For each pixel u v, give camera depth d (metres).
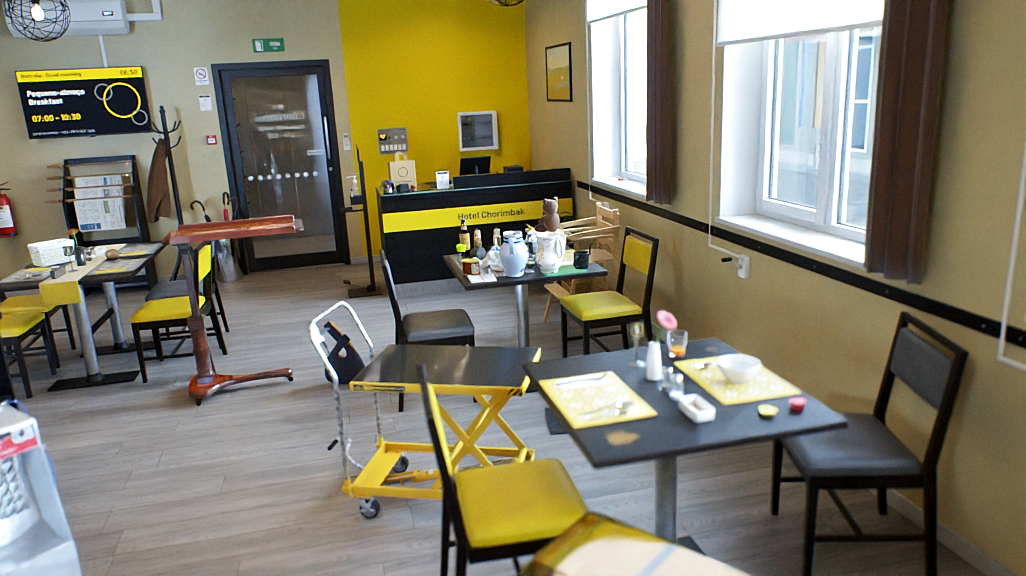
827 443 2.667
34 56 6.819
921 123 2.549
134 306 6.731
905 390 2.942
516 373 3.001
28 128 6.880
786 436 2.170
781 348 3.763
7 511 2.419
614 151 6.185
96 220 6.999
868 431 2.741
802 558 2.775
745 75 4.050
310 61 7.365
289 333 5.733
